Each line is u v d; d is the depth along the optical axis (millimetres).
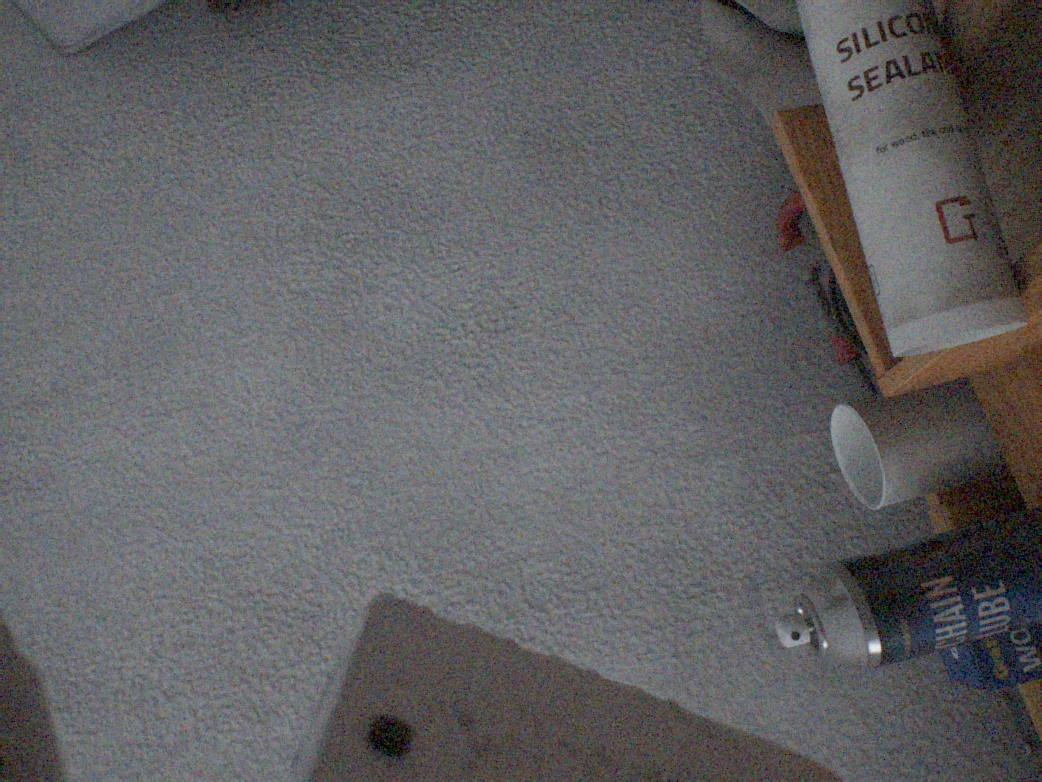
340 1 811
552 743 90
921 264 296
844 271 456
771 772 109
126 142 781
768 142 721
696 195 711
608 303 688
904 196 300
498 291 702
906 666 583
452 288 707
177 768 608
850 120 315
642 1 778
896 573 392
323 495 662
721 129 729
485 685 98
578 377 669
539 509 643
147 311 728
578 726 97
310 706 614
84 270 744
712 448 642
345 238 729
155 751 613
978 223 293
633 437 650
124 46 820
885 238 307
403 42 789
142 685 629
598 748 93
